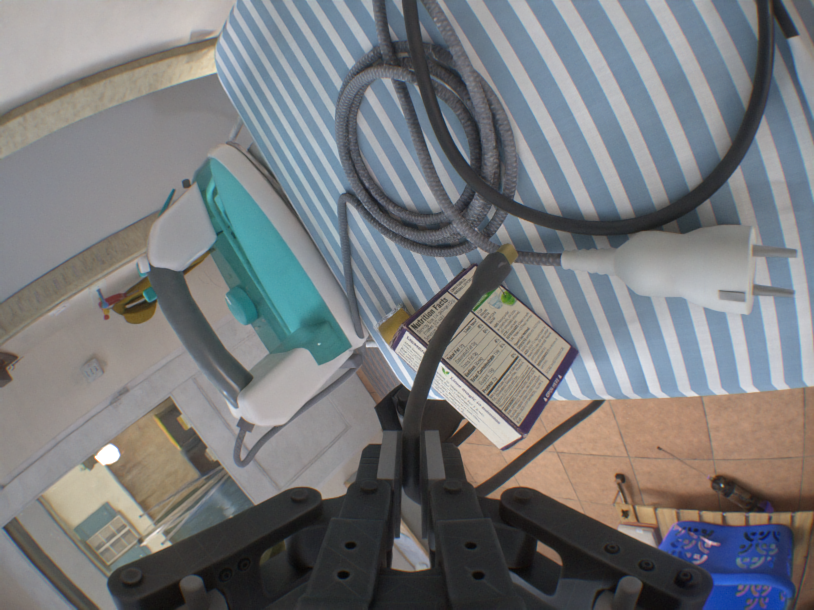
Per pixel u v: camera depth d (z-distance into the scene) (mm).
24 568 1207
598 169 178
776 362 158
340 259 353
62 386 1531
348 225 321
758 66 102
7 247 1071
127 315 1634
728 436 1074
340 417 2358
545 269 228
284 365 362
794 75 97
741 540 964
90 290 1260
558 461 1695
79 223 1242
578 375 251
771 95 109
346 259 337
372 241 313
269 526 91
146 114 1425
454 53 177
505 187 210
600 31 142
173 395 1826
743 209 141
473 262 260
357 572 71
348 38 224
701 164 145
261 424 343
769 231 136
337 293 384
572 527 88
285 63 268
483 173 206
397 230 271
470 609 58
